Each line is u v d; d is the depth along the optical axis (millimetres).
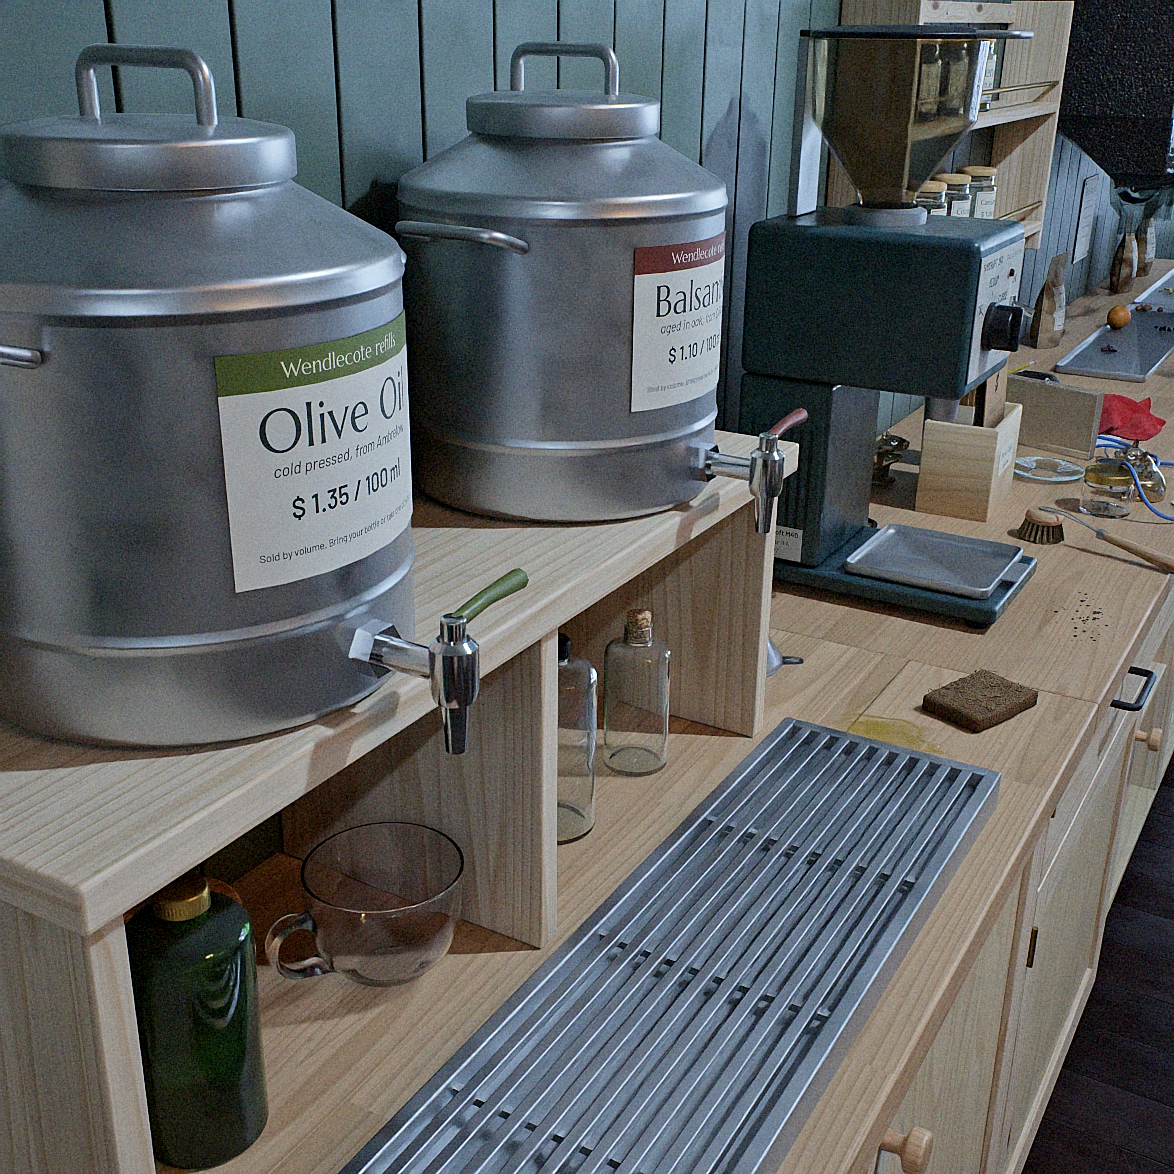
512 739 968
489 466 1015
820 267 1515
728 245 1641
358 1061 911
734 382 1737
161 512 653
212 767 690
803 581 1649
